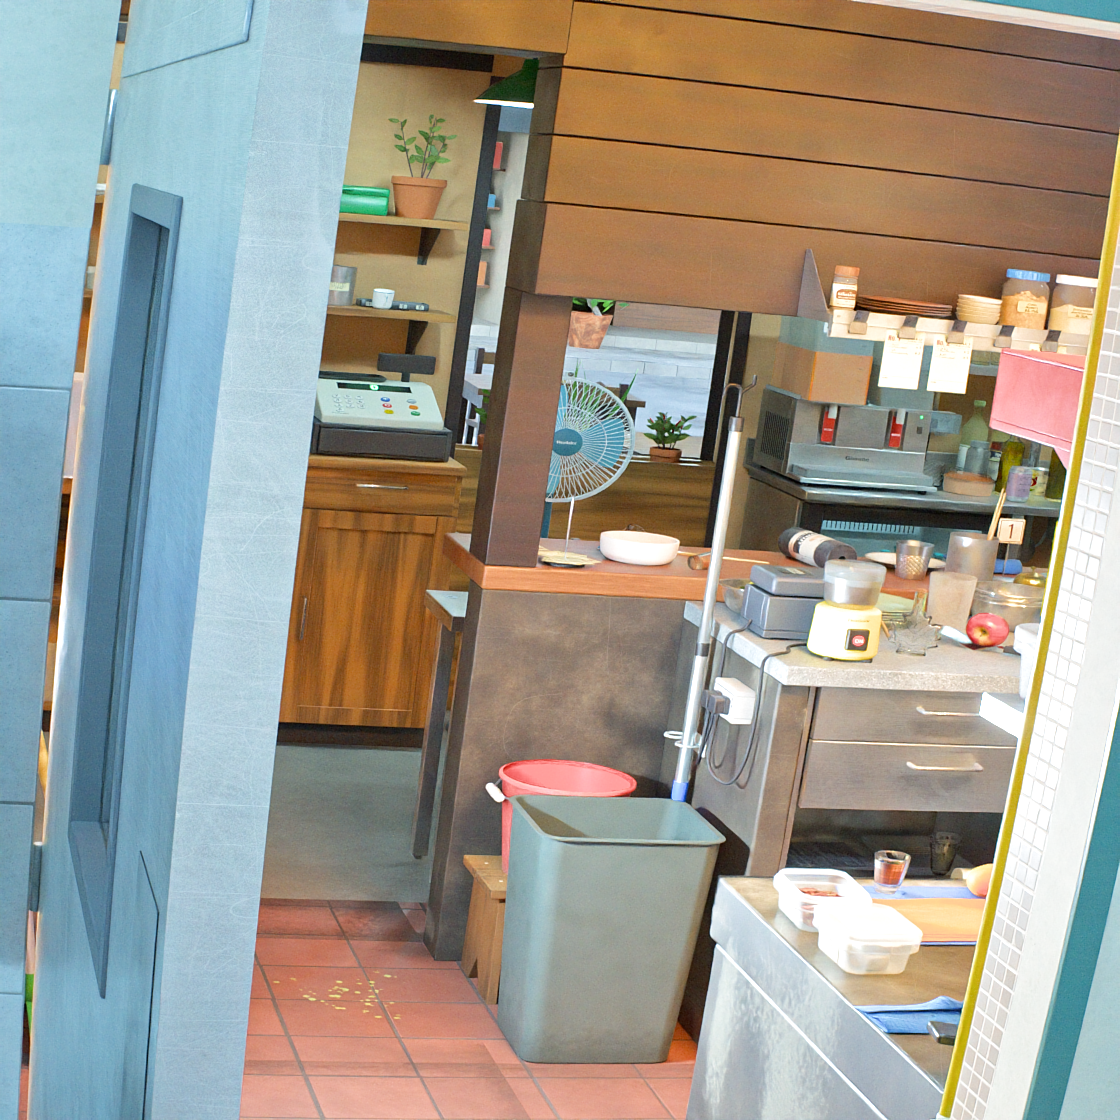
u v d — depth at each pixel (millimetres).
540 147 4565
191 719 1063
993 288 4726
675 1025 4452
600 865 4297
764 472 7052
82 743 1639
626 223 4530
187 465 1125
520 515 4732
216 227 1097
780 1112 2991
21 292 1883
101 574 1614
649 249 4553
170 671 1129
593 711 4867
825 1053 2868
